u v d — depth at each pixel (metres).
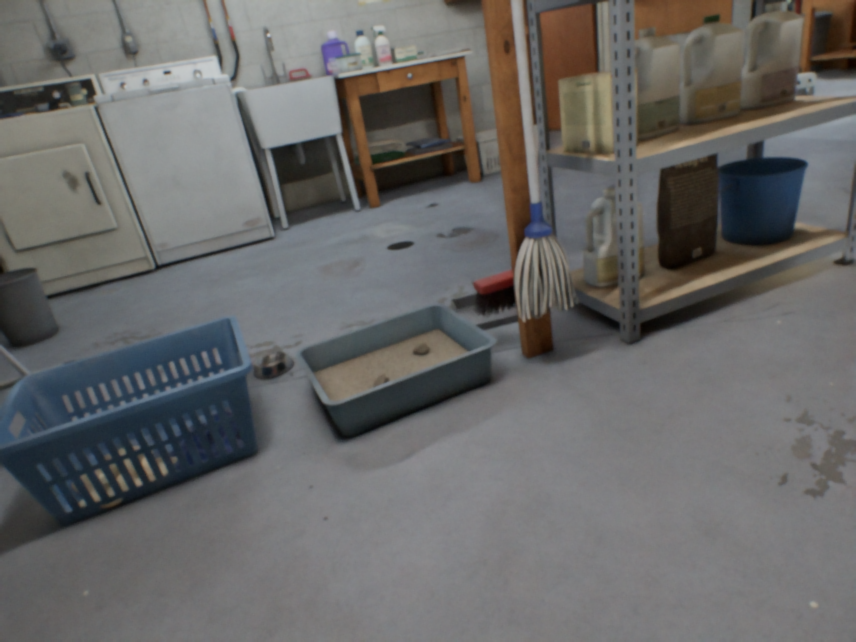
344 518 1.192
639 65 1.626
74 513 1.320
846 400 1.273
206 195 3.316
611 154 1.554
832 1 5.615
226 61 3.811
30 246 3.002
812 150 3.329
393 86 3.677
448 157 4.483
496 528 1.098
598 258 1.761
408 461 1.328
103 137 2.993
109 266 3.206
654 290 1.720
